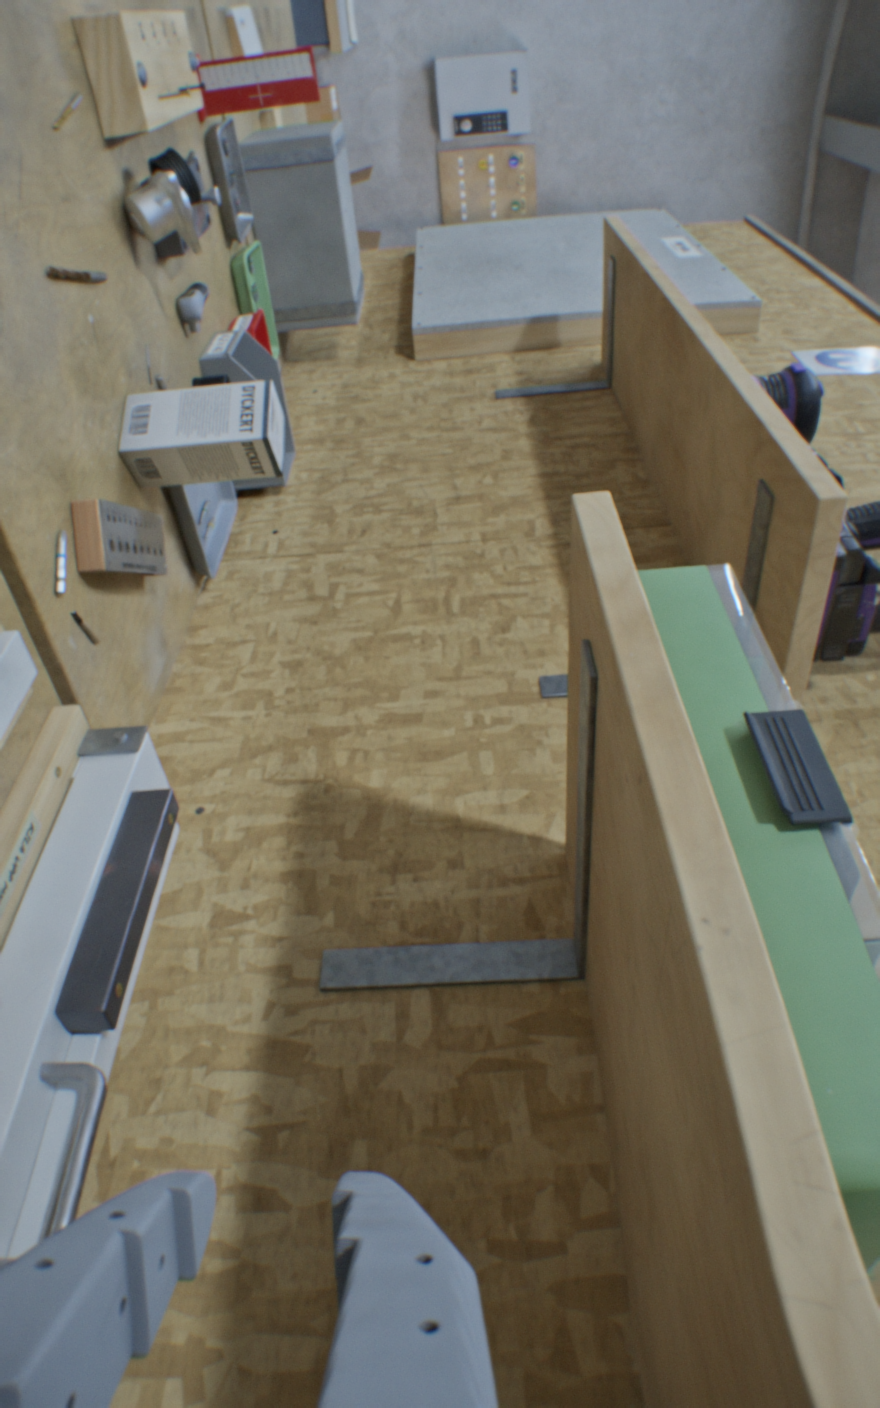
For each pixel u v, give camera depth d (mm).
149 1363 431
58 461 674
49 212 670
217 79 1082
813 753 345
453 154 3505
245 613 967
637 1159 389
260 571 1034
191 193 850
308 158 1322
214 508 1076
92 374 746
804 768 339
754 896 307
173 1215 95
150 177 823
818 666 803
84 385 729
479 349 1527
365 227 3708
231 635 936
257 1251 470
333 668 873
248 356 1159
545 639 876
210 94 1096
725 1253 229
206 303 1109
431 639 895
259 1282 457
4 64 606
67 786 611
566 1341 422
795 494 628
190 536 949
